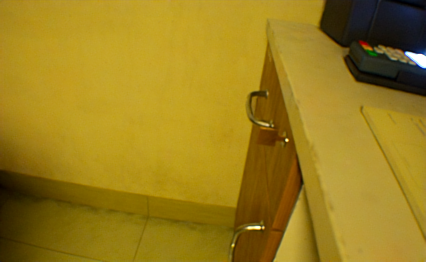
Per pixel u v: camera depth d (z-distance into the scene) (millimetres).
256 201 555
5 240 911
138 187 1039
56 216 1036
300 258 415
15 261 854
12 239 920
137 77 804
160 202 1058
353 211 174
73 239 966
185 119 868
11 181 1083
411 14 472
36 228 976
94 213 1076
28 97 866
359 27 489
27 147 983
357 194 188
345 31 496
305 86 335
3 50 782
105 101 854
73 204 1097
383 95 344
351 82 367
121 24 725
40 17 723
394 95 350
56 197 1102
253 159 696
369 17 479
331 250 160
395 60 351
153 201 1058
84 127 913
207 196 1035
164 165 972
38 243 927
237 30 714
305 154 242
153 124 886
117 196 1062
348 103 310
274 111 484
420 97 358
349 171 208
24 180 1068
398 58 358
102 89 833
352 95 330
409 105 329
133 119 882
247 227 448
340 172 206
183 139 908
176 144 920
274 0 667
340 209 175
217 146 912
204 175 982
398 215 174
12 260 855
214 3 682
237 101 822
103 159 980
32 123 922
